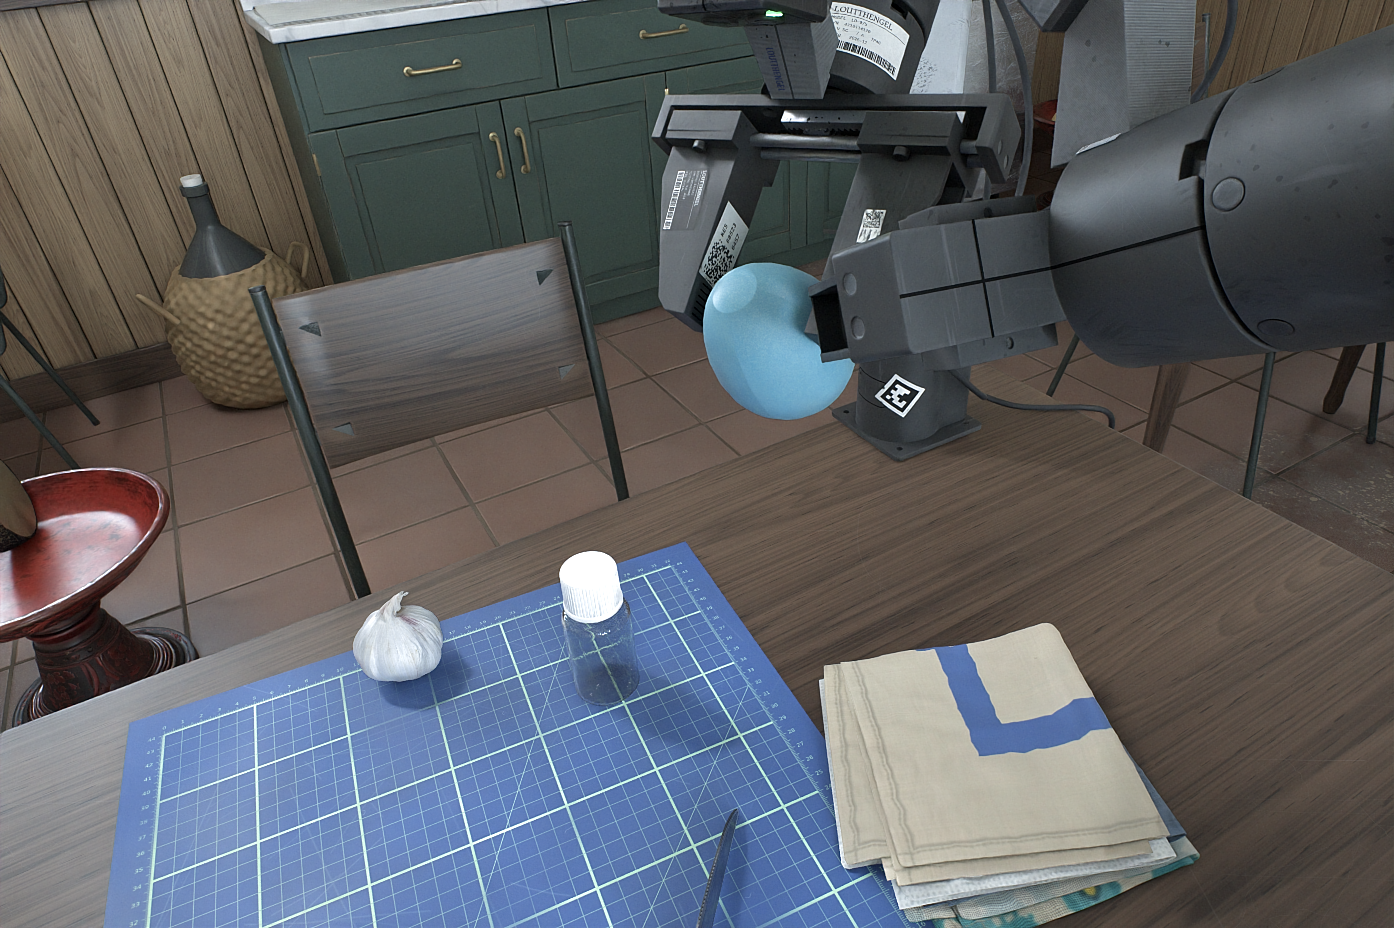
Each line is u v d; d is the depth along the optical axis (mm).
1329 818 426
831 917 399
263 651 568
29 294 2347
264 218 2541
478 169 2289
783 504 663
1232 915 391
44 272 2341
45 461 2260
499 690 524
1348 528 1726
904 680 491
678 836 437
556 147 2358
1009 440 714
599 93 2343
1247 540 596
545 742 490
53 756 508
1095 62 201
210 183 2434
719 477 697
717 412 2245
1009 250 199
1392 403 2081
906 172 316
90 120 2238
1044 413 744
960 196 327
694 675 524
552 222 2453
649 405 2298
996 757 447
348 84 2040
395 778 477
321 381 942
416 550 1857
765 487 682
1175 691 495
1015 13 2949
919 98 320
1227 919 390
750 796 454
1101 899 398
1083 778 432
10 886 441
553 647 550
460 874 428
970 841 410
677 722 496
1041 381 2269
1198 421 2072
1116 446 697
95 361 2486
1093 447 698
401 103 2118
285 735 506
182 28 2243
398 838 446
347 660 552
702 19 298
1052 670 474
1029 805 424
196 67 2295
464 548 1853
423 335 982
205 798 474
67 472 1545
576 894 416
